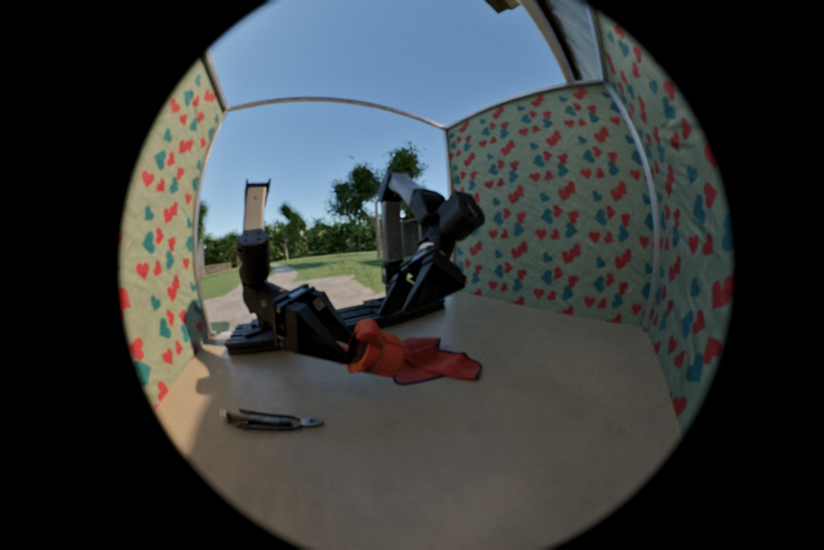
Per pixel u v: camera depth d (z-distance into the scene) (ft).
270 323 0.571
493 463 0.317
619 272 0.982
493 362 1.078
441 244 1.047
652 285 0.561
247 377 0.553
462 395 0.805
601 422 0.233
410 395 0.827
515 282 2.142
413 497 0.181
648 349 0.371
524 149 1.669
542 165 1.550
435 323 1.815
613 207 0.945
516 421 0.527
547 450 0.276
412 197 1.250
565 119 1.032
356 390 0.826
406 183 1.399
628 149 0.507
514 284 2.156
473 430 0.539
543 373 0.823
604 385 0.445
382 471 0.304
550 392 0.638
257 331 0.956
